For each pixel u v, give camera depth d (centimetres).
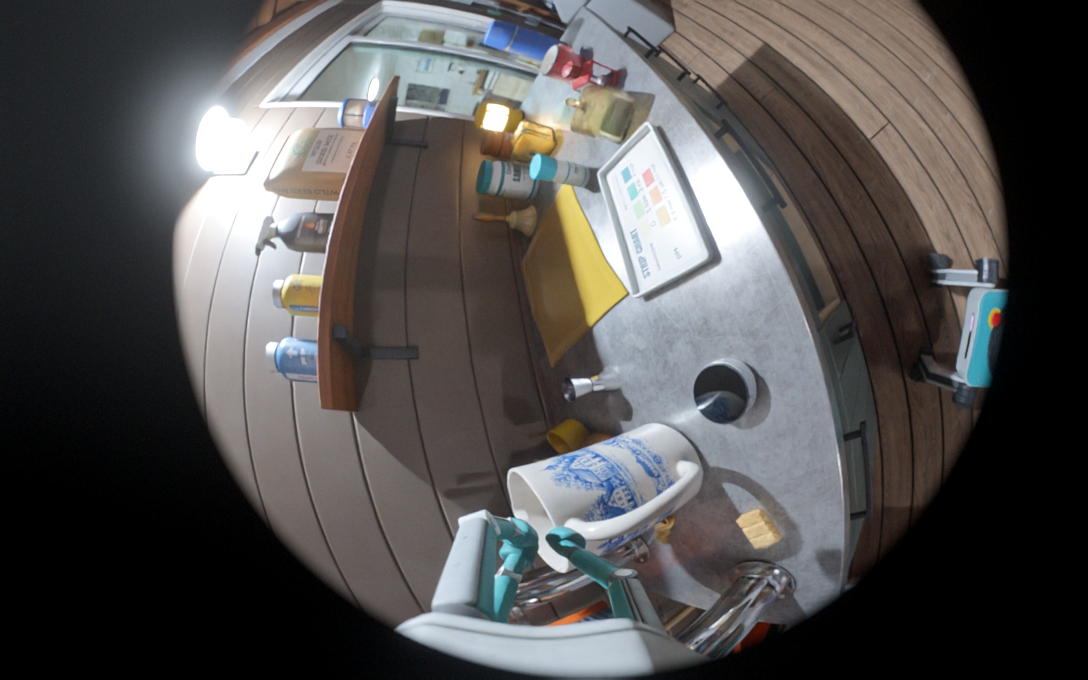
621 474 25.3
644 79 42.5
